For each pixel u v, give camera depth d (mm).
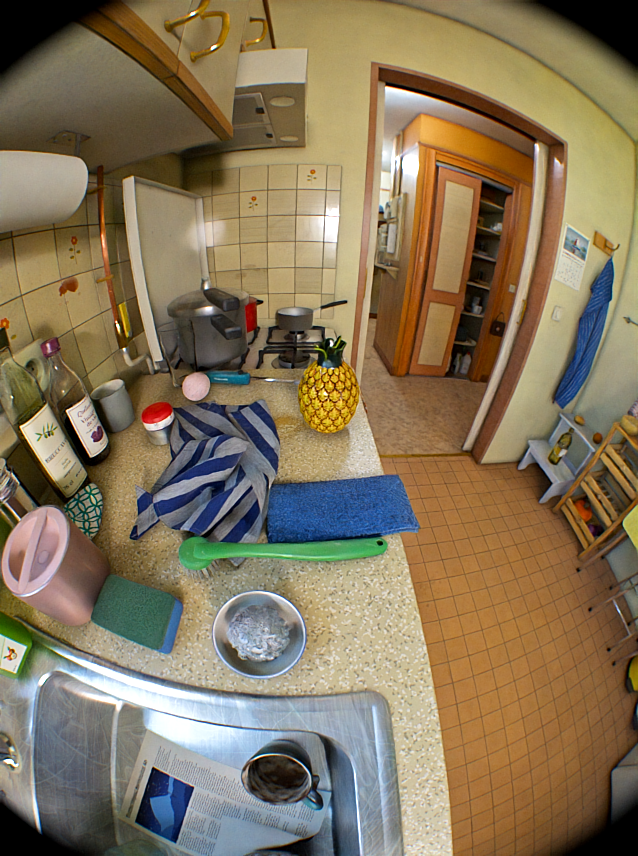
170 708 148
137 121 155
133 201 373
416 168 1456
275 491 368
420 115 1079
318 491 375
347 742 142
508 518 1371
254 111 341
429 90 446
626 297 833
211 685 179
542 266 934
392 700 177
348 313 1085
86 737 113
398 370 2663
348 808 95
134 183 344
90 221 323
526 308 1135
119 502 339
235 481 384
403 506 358
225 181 686
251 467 396
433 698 173
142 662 181
